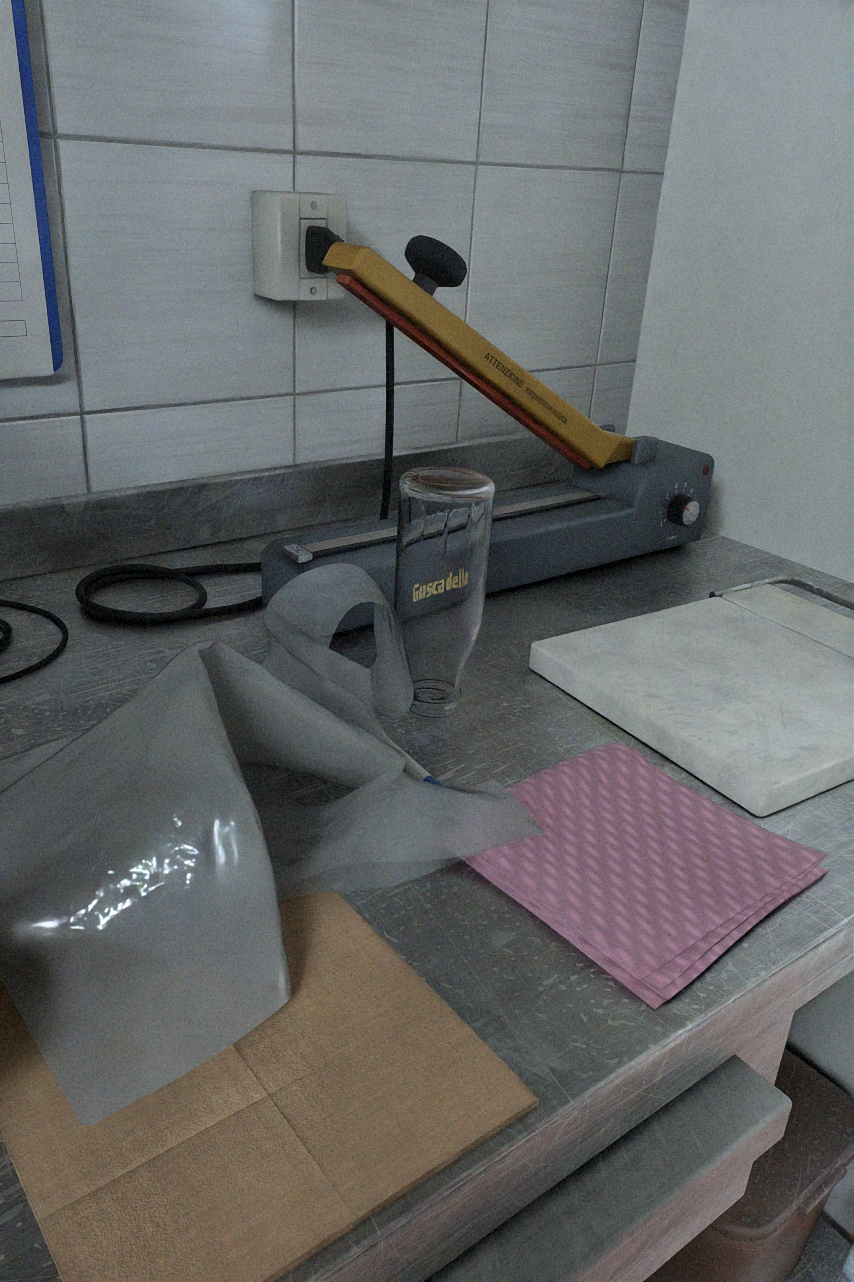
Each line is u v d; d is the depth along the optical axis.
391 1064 0.397
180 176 0.803
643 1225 0.404
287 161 0.851
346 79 0.856
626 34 1.014
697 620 0.767
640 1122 0.444
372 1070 0.394
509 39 0.936
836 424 0.926
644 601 0.848
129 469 0.868
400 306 0.695
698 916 0.480
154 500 0.862
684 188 0.999
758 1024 0.476
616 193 1.085
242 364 0.895
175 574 0.819
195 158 0.805
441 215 0.962
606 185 1.072
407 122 0.905
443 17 0.888
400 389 1.009
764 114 0.918
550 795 0.560
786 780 0.570
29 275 0.749
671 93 1.079
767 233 0.940
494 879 0.506
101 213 0.778
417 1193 0.353
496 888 0.502
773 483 0.991
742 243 0.962
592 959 0.460
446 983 0.443
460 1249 0.378
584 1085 0.398
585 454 0.865
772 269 0.943
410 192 0.933
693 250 1.006
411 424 1.034
